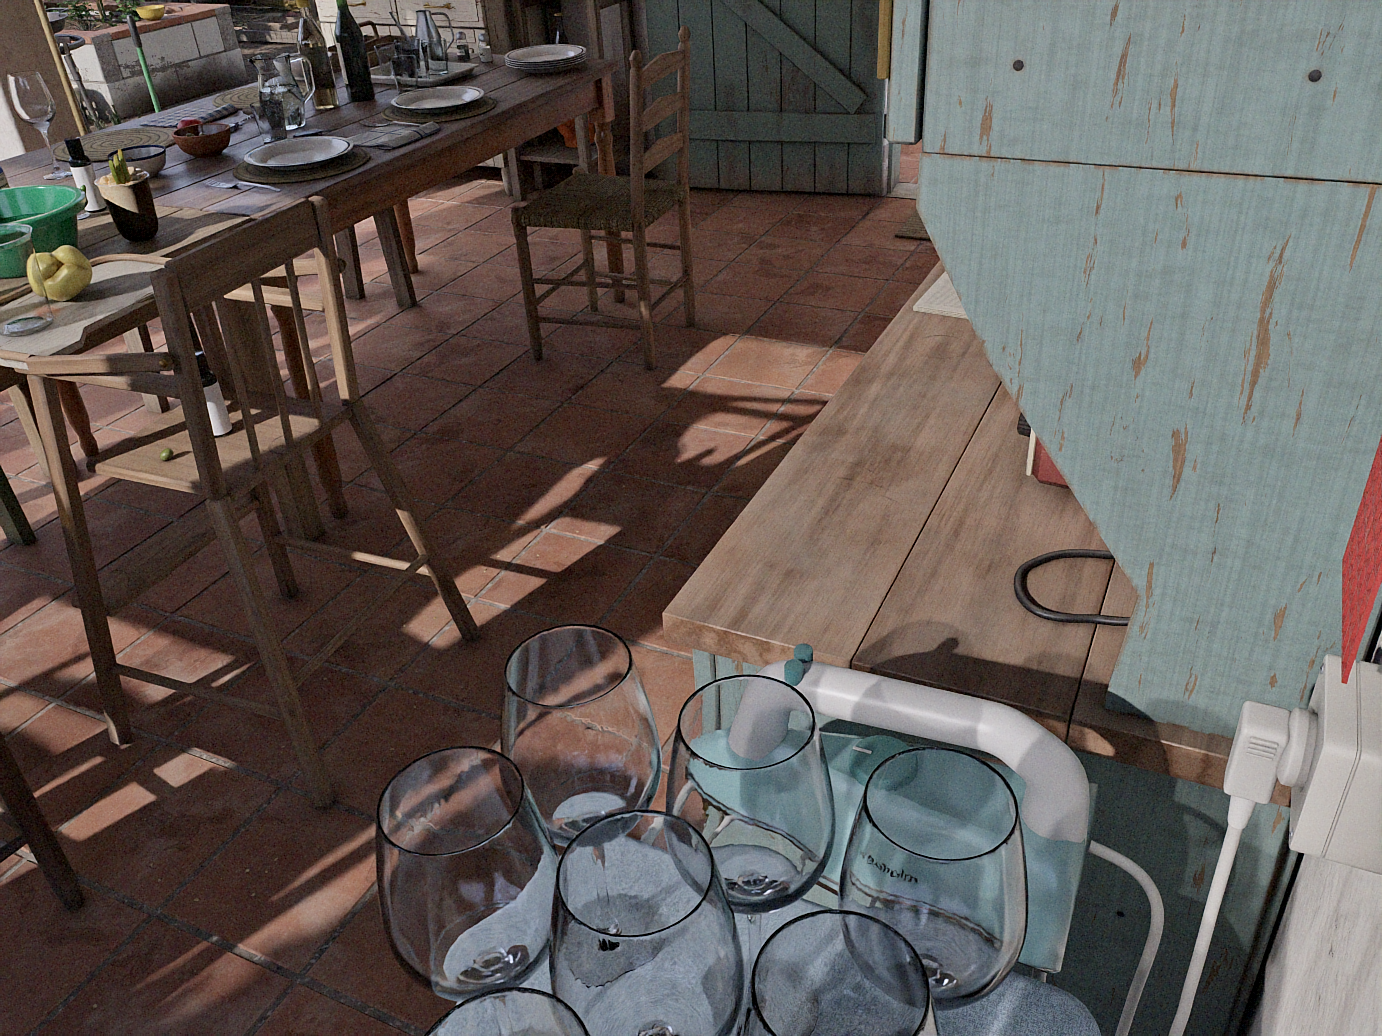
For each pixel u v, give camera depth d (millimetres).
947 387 1207
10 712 2182
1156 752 766
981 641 854
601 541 2573
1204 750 750
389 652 2275
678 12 4373
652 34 4440
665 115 3082
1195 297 621
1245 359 627
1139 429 673
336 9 4670
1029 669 825
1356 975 581
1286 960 793
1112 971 917
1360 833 527
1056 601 890
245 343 2349
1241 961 852
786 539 982
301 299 1872
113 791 1991
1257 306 610
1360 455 627
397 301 3830
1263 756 557
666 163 4704
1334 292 590
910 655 845
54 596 2499
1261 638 709
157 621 2403
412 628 2337
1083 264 638
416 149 2649
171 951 1705
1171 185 597
